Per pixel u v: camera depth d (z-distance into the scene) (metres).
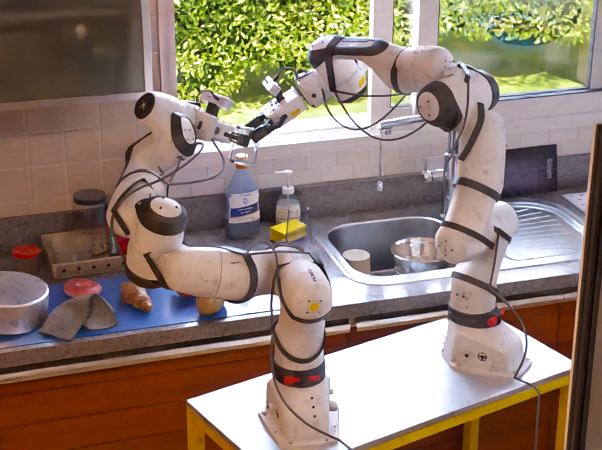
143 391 3.397
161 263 2.855
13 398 3.292
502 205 3.227
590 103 4.183
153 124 3.171
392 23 3.910
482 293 3.208
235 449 2.952
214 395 3.139
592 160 1.760
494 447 3.820
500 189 3.123
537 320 3.694
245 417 3.050
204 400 3.118
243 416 3.054
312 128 4.002
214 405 3.098
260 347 3.454
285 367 2.973
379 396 3.140
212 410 3.077
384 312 3.506
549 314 3.699
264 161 3.907
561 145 4.201
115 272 3.633
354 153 3.987
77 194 3.695
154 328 3.332
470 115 3.071
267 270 2.914
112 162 3.763
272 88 3.427
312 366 2.972
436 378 3.220
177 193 3.861
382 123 3.757
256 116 3.544
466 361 3.267
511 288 3.601
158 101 3.173
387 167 4.040
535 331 3.707
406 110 4.033
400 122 3.784
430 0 3.881
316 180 3.983
